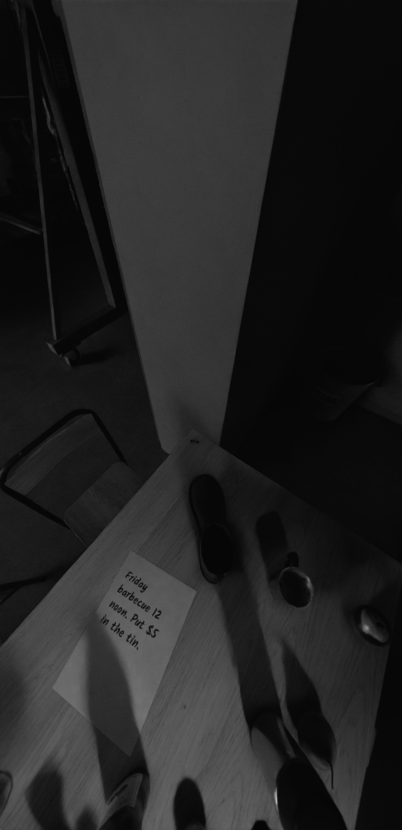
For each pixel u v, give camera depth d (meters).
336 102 0.467
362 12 0.394
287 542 0.713
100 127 0.512
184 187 0.488
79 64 0.459
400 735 0.974
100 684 0.543
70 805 0.454
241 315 0.603
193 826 0.424
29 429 1.799
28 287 2.994
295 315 1.104
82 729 0.506
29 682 0.545
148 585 0.649
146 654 0.571
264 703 0.529
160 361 0.971
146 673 0.553
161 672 0.554
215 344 0.723
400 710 1.012
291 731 0.507
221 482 0.816
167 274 0.660
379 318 1.491
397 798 0.889
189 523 0.741
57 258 3.472
